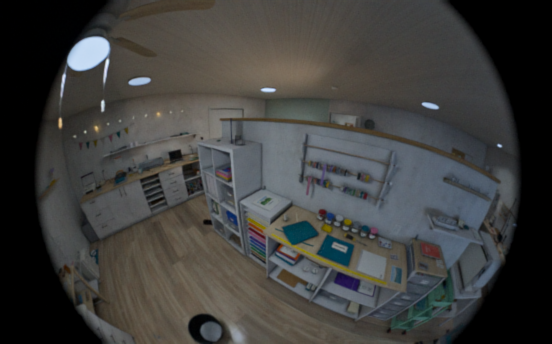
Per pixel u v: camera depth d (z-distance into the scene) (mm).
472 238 294
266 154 1508
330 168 1055
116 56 353
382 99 2258
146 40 414
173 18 337
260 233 1492
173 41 586
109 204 1324
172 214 2358
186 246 1747
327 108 3784
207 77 1756
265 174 1605
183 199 2710
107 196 1287
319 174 1203
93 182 1189
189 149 3201
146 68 836
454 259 486
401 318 607
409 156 736
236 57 1161
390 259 760
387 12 249
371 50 712
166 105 2371
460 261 441
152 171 2034
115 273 814
